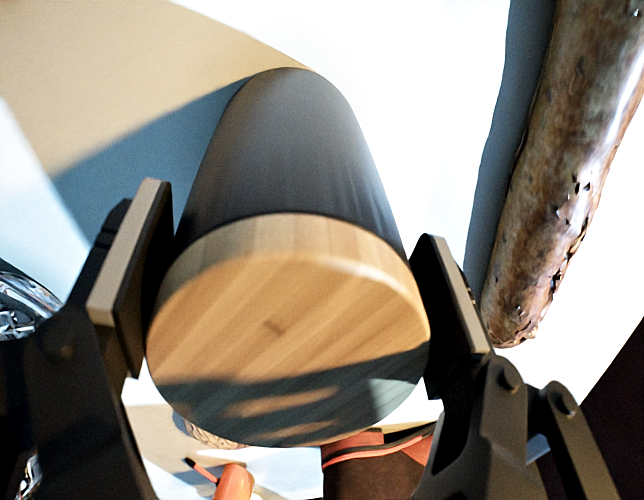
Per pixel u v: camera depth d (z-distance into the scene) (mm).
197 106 137
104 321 52
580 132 119
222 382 78
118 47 118
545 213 145
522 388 65
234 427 94
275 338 69
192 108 137
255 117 95
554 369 338
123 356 58
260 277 58
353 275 60
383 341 73
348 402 89
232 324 65
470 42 131
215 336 67
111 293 53
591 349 325
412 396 317
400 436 381
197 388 79
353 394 87
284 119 92
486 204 184
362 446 332
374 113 148
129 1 109
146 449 354
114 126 136
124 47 118
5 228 159
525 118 153
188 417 89
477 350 70
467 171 170
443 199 179
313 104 103
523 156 153
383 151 159
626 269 242
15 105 122
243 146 84
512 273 177
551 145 133
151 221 67
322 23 123
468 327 74
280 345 70
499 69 138
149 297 70
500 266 187
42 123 129
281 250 56
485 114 151
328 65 134
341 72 136
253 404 86
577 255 222
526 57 135
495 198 182
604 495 52
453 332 77
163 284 65
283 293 61
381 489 309
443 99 146
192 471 405
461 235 196
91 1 106
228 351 70
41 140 134
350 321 68
